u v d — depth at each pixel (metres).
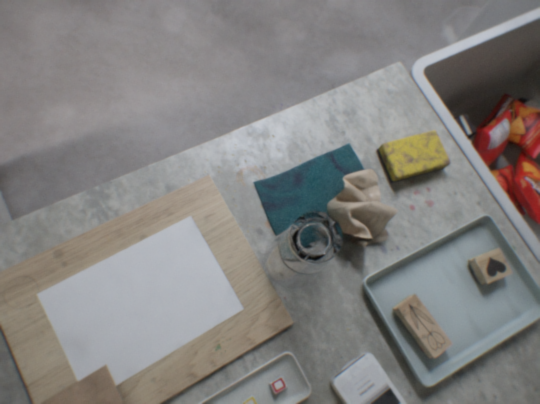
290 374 0.623
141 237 0.650
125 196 0.674
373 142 0.754
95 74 1.736
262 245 0.676
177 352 0.608
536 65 1.226
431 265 0.696
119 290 0.623
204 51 1.826
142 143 1.673
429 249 0.703
